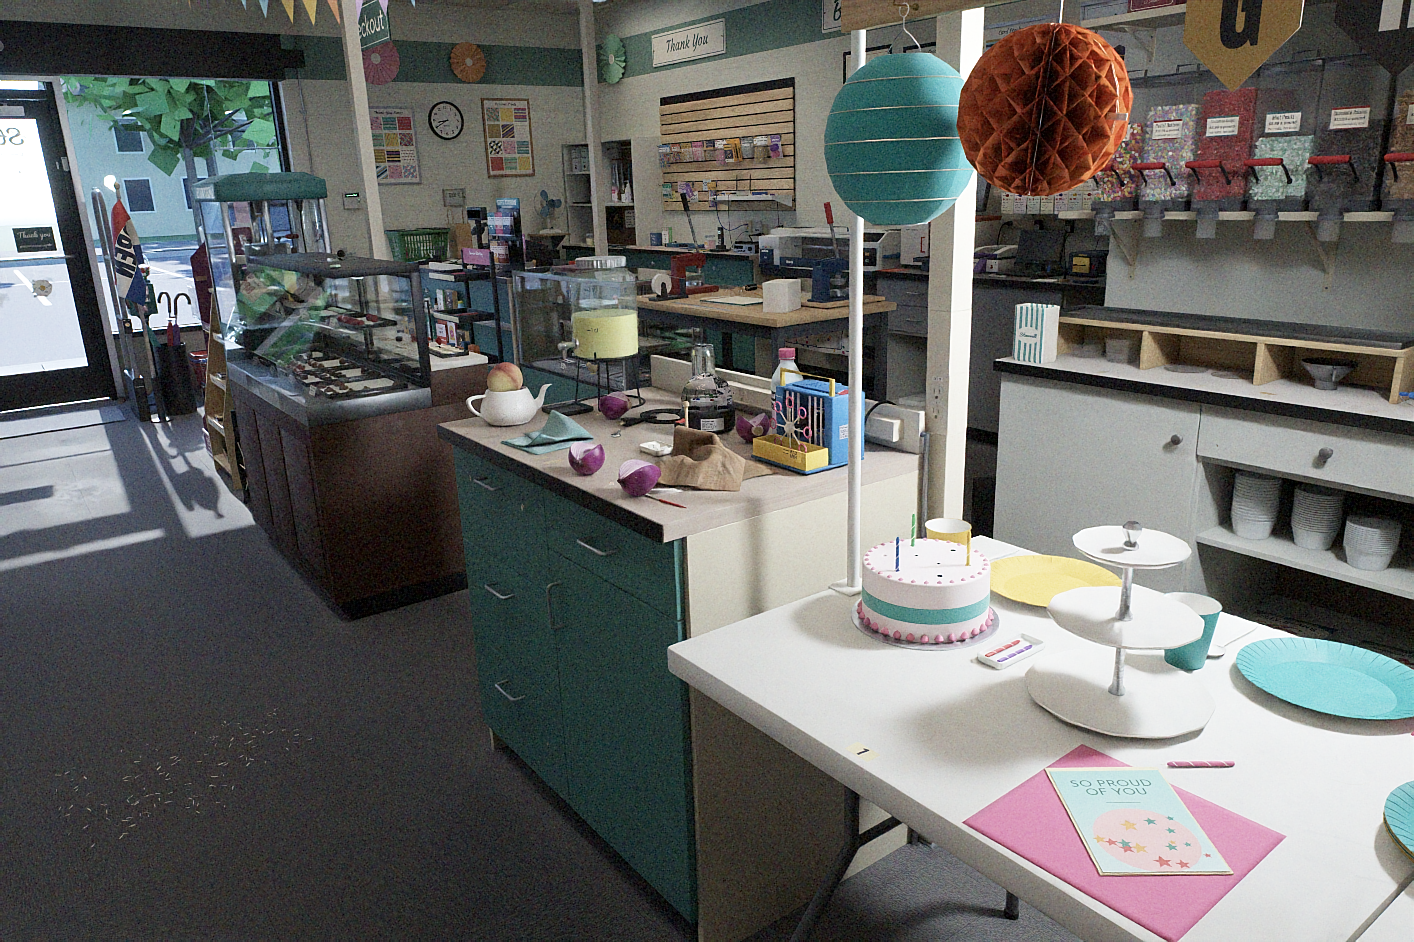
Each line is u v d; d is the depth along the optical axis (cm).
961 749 123.1
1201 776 115.9
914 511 196.8
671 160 811.4
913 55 132.8
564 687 211.2
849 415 163.2
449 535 357.3
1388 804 105.1
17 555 421.1
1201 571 280.4
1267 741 122.4
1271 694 133.1
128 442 611.7
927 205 135.7
